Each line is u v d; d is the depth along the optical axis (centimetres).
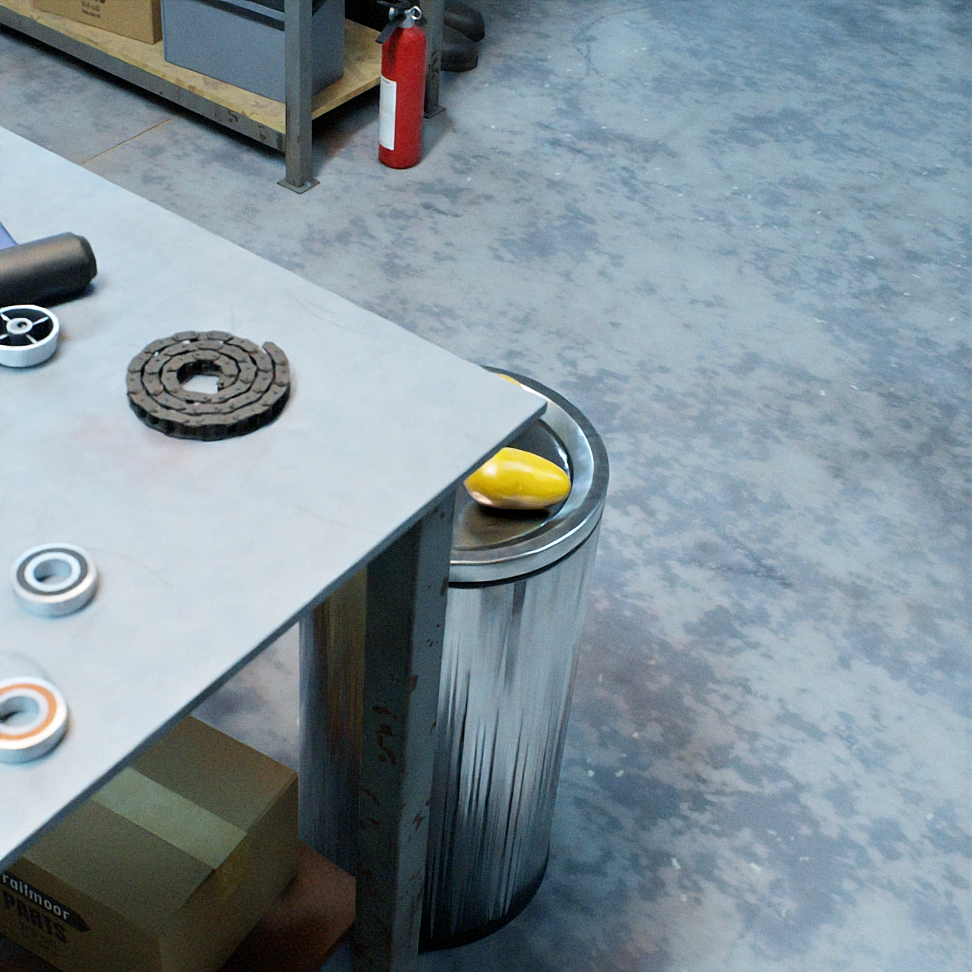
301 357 120.8
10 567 101.8
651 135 329.4
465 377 120.3
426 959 179.7
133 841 146.2
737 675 215.9
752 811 198.6
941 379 271.0
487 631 147.9
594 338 273.2
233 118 304.8
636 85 346.0
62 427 112.7
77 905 143.1
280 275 129.0
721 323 279.3
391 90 300.8
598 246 295.6
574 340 272.4
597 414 257.3
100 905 141.0
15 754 89.5
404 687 132.5
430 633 131.1
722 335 276.5
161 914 140.6
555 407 159.9
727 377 267.3
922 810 200.5
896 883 191.8
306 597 101.6
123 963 144.9
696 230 302.2
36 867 143.5
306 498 108.7
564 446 157.3
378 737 138.9
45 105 321.8
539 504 147.6
